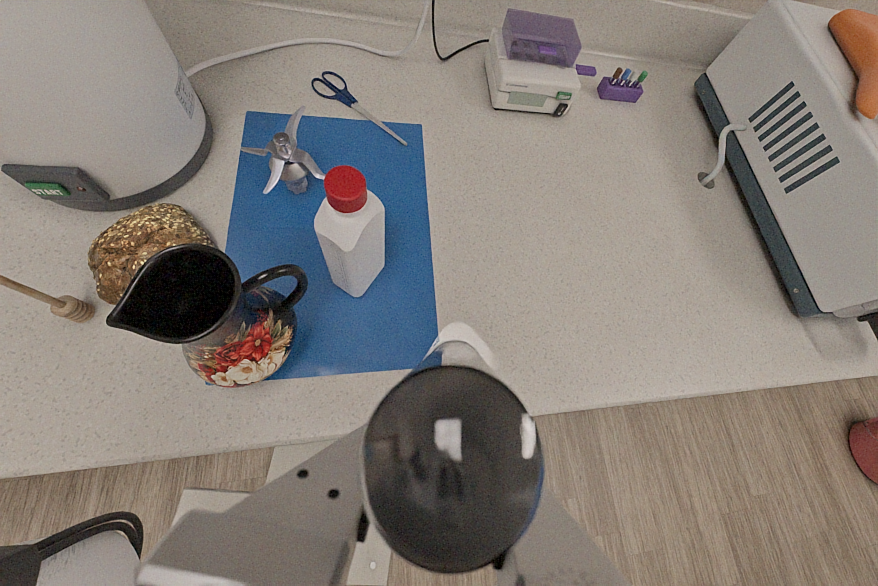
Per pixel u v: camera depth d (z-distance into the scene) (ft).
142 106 1.093
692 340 1.603
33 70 0.853
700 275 1.756
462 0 1.901
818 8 1.866
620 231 1.752
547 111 1.906
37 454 0.998
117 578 0.685
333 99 1.681
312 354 1.243
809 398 5.244
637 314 1.593
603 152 1.935
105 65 0.957
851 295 1.528
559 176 1.802
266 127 1.544
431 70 1.890
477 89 1.910
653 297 1.646
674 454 4.492
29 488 3.136
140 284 0.768
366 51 1.842
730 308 1.718
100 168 1.118
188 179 1.369
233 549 0.180
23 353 1.076
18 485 3.128
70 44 0.872
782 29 1.764
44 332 1.106
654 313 1.614
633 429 4.501
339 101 1.684
